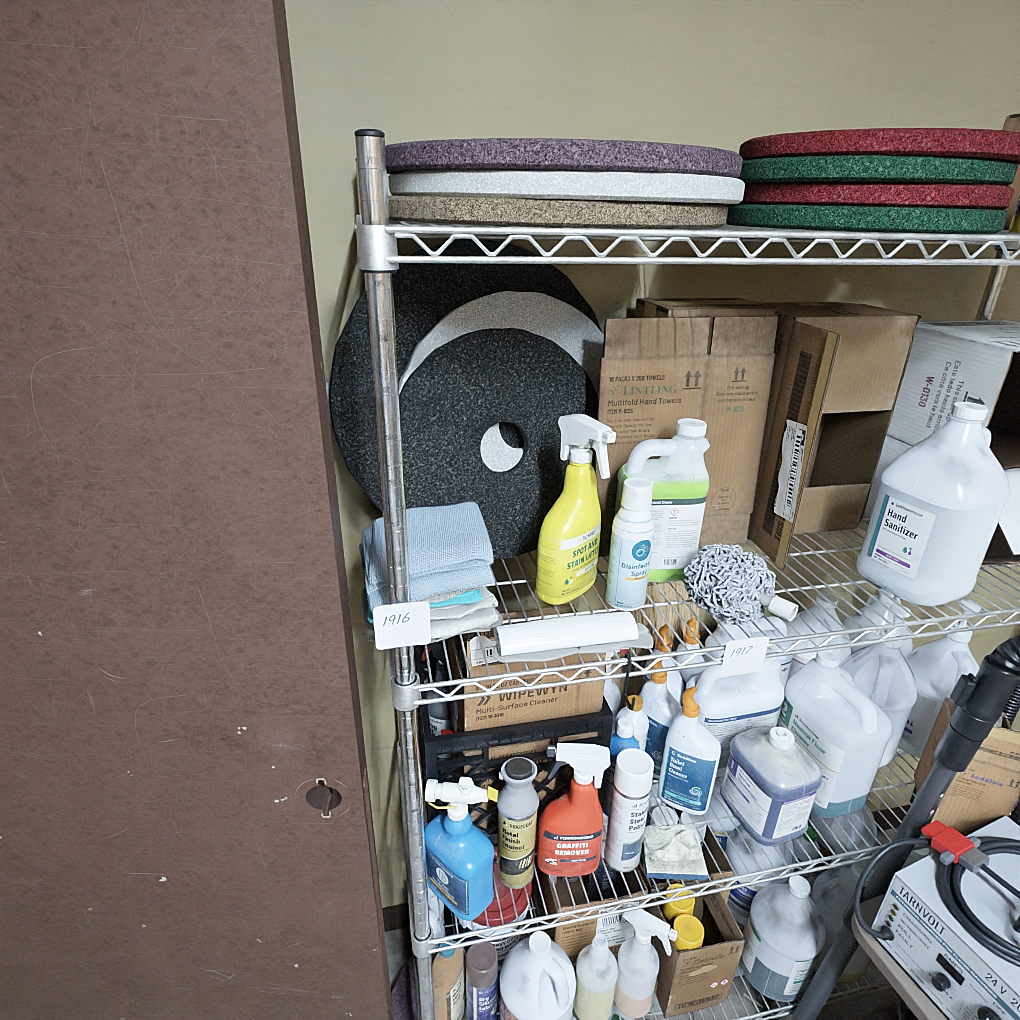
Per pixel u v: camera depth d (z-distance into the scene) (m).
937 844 1.055
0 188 0.611
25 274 0.645
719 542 1.158
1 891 1.044
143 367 0.690
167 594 0.815
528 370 1.037
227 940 1.127
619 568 0.943
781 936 1.355
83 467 0.736
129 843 1.009
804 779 1.152
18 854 1.008
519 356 1.026
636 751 1.102
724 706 1.258
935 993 1.004
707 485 0.976
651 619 1.469
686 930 1.322
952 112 1.133
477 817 1.190
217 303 0.665
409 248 1.040
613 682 1.370
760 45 1.021
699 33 0.996
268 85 0.585
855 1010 1.619
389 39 0.916
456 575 0.865
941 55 1.087
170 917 1.093
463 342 0.987
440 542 0.910
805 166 0.723
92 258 0.641
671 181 0.624
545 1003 1.248
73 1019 1.210
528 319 1.048
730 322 1.014
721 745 1.303
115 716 0.897
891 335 1.065
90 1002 1.189
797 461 1.018
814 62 1.049
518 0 0.928
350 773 0.965
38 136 0.594
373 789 1.536
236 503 0.764
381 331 0.620
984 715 0.986
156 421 0.716
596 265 1.115
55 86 0.578
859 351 1.065
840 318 1.032
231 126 0.598
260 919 1.106
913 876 1.032
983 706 0.984
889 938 1.061
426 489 1.015
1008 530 1.011
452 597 0.882
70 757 0.926
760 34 1.015
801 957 1.346
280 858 1.040
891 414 1.133
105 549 0.783
